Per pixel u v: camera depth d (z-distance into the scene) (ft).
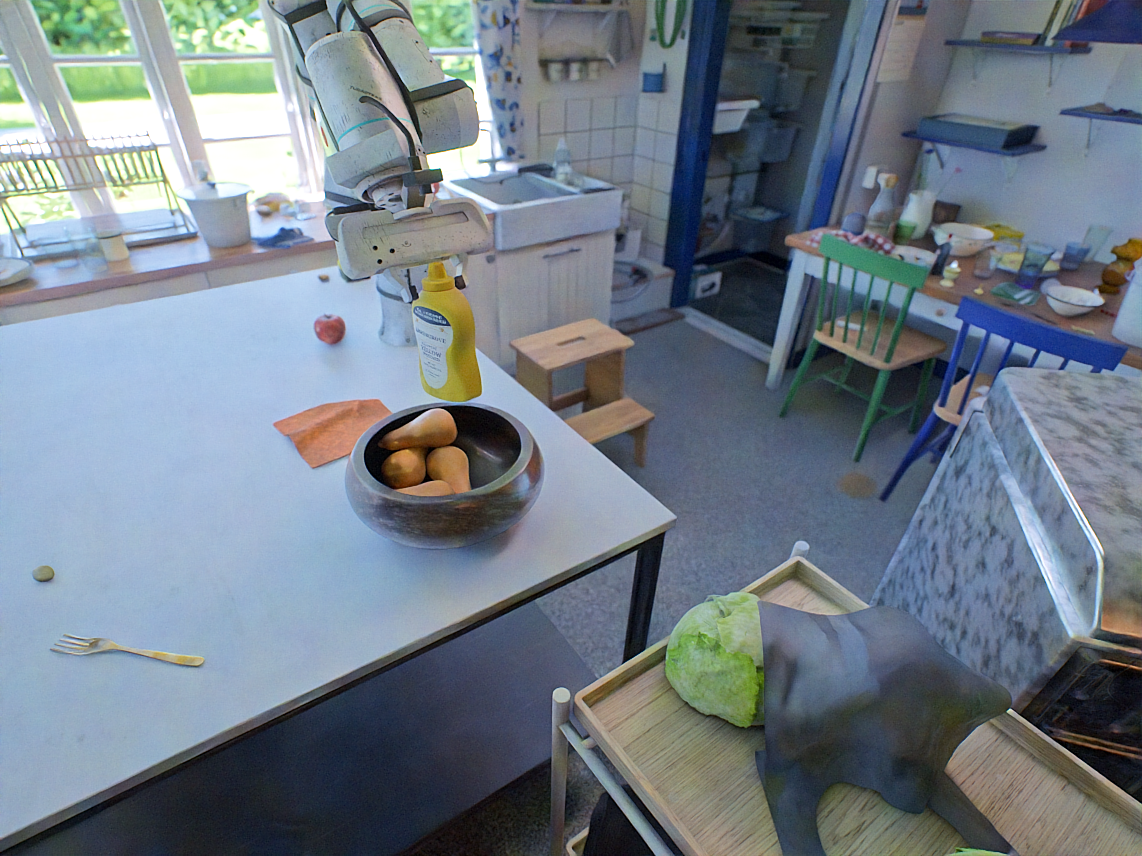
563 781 3.081
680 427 8.744
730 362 10.318
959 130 7.927
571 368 10.009
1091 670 2.762
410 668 4.750
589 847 3.708
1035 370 3.977
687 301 12.017
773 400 9.392
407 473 3.228
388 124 2.504
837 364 10.372
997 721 2.715
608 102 10.473
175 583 2.920
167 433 3.880
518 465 3.049
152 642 2.657
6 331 4.931
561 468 3.705
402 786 4.042
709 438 8.548
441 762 4.176
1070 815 2.422
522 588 2.959
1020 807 2.440
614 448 8.305
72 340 4.838
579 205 8.503
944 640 3.866
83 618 2.747
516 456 3.511
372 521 2.908
